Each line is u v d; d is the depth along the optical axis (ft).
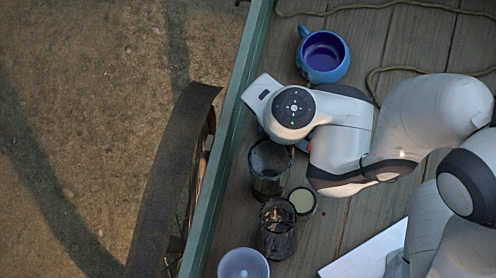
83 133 9.841
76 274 9.492
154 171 7.458
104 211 9.640
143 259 7.326
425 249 6.256
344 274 7.468
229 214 7.643
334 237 7.589
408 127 5.685
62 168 9.756
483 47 7.975
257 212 7.644
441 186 5.354
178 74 9.995
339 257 7.548
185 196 9.672
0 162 9.780
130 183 9.707
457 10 8.028
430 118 5.529
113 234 9.584
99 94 9.946
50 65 10.033
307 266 7.534
